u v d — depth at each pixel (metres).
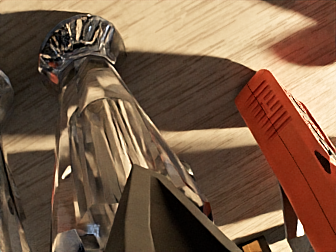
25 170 0.223
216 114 0.252
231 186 0.315
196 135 0.258
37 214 0.252
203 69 0.224
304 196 0.189
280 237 0.427
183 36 0.204
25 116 0.199
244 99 0.233
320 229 0.175
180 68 0.217
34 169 0.225
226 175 0.302
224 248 0.079
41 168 0.227
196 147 0.266
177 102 0.233
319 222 0.177
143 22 0.190
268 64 0.240
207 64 0.222
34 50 0.177
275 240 0.427
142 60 0.204
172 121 0.242
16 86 0.186
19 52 0.175
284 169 0.202
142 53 0.201
